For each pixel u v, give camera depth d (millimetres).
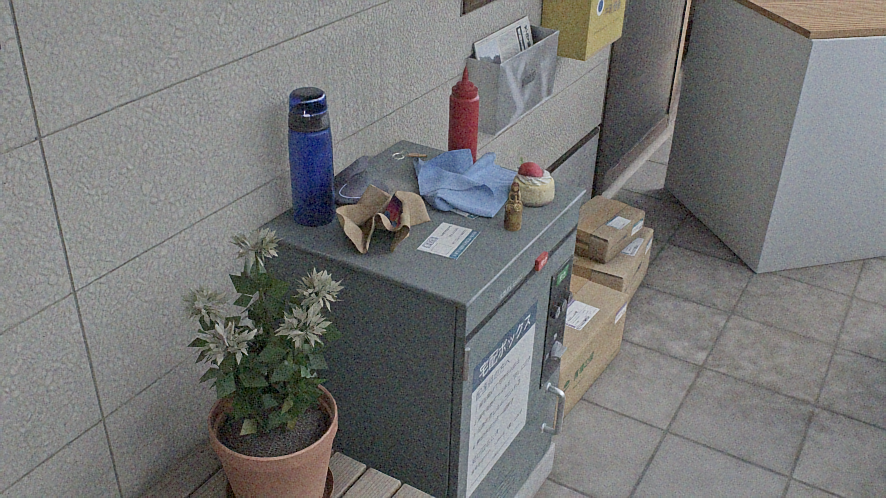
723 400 2252
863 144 2629
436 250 1429
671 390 2282
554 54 2187
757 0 2661
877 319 2585
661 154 3562
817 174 2641
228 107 1343
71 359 1212
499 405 1575
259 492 1264
